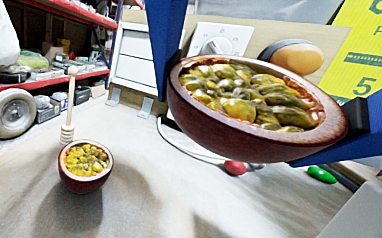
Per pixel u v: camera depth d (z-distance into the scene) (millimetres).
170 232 129
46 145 201
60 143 209
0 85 1210
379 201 56
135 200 150
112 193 153
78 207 135
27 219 120
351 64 344
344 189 223
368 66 335
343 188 225
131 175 179
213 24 250
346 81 352
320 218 168
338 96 362
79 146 168
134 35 323
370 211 57
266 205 172
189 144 264
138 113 351
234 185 192
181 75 73
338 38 211
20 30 1997
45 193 141
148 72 324
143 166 196
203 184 185
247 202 171
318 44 220
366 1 320
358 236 58
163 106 339
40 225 118
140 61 328
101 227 123
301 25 224
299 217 165
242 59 76
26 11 1969
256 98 57
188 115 55
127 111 351
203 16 275
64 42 2237
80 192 131
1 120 1134
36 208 128
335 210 183
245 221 150
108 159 156
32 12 2072
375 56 329
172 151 237
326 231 68
